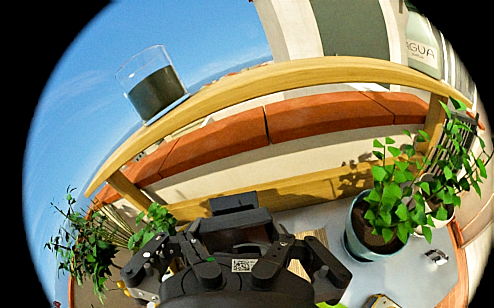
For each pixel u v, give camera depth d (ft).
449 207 0.427
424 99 2.151
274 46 4.691
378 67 0.232
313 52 3.048
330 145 1.047
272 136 0.927
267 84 0.321
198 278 0.197
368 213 0.545
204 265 0.210
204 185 1.381
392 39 1.651
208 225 0.421
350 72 0.269
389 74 0.234
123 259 2.364
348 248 0.885
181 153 1.171
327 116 0.866
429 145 0.663
